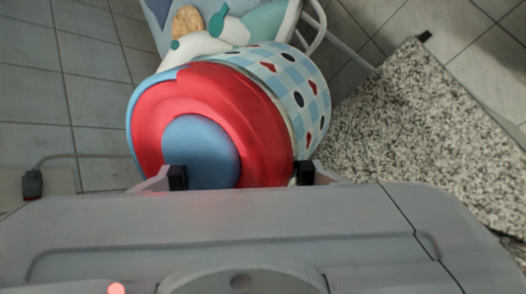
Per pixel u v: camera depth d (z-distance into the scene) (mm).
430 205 130
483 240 110
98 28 803
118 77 737
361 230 116
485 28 967
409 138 292
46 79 614
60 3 776
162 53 682
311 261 105
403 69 297
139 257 107
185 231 116
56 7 759
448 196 136
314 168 181
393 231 115
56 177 501
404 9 1151
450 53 1038
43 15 716
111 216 124
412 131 290
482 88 971
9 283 92
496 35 947
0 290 80
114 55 776
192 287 84
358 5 1290
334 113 353
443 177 270
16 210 125
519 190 232
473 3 991
